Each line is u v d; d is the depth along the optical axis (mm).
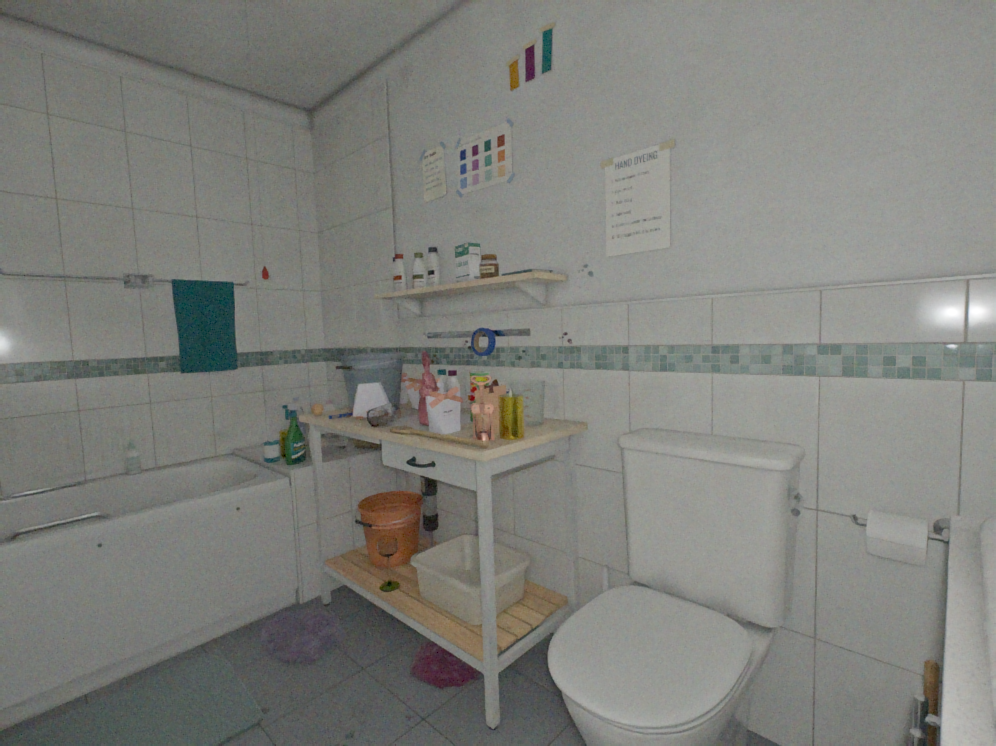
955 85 983
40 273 1966
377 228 2394
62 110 2000
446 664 1590
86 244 2067
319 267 2820
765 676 1317
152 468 2253
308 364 2789
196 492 2299
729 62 1264
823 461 1184
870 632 1147
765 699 1321
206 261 2397
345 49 2180
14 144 1902
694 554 1242
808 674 1244
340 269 2665
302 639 1742
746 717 1225
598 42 1513
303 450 2181
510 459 1409
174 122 2284
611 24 1479
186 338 2277
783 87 1186
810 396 1192
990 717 327
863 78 1081
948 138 996
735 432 1319
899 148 1049
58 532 1511
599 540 1648
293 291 2714
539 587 1774
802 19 1149
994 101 948
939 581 1055
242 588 1912
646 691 906
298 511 2068
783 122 1192
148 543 1684
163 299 2272
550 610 1625
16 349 1922
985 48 950
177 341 2318
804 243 1183
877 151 1075
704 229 1341
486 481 1332
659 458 1278
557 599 1690
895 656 1118
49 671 1507
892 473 1095
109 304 2128
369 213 2430
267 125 2588
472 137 1913
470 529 2099
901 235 1059
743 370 1292
